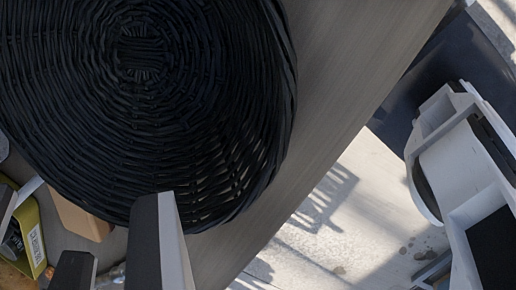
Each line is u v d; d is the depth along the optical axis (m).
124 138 0.271
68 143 0.252
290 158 0.250
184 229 0.223
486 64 0.764
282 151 0.168
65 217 0.327
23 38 0.207
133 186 0.254
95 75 0.248
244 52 0.190
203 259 0.351
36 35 0.216
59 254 0.470
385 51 0.190
